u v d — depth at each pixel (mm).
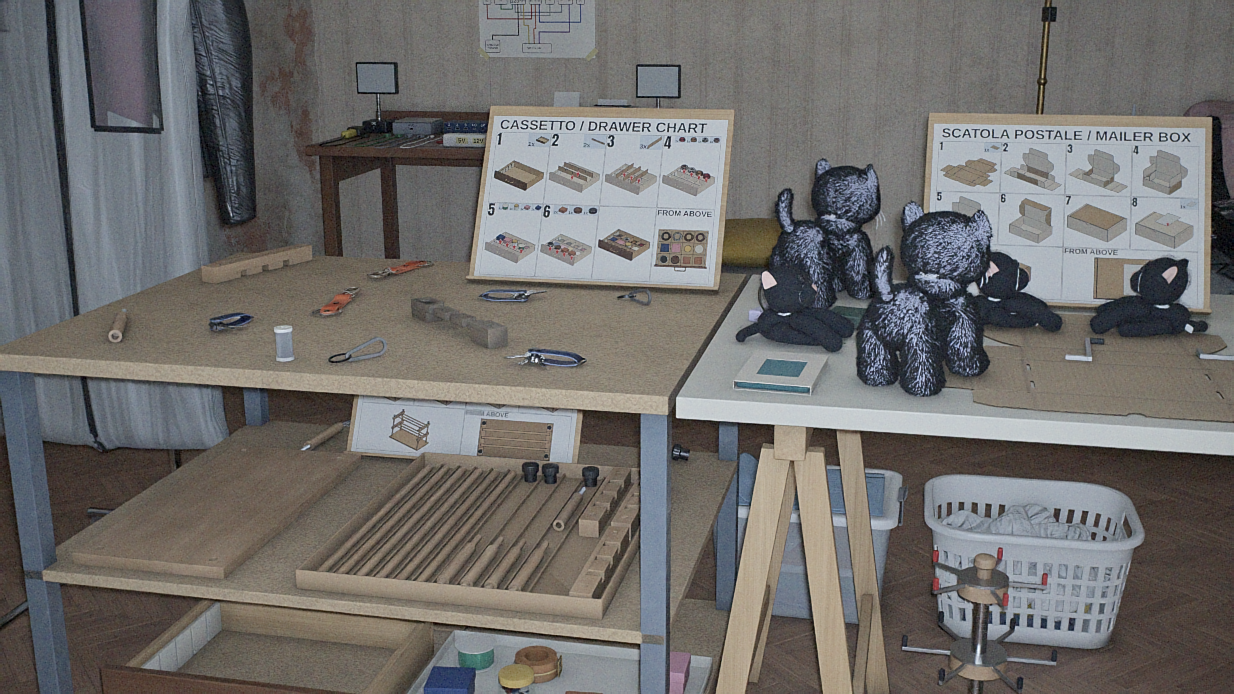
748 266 4042
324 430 2559
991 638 2627
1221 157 4033
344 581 1908
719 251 2247
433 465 2404
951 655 2223
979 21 4346
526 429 2412
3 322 2674
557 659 2272
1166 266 1915
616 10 4600
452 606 1874
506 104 4775
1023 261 2140
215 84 2564
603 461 2439
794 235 2105
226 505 2193
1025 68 4351
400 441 2455
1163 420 1579
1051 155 2169
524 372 1787
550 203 2328
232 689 2076
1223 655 2569
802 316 1891
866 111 4500
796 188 4620
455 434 2437
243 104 2596
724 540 2484
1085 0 4258
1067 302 2111
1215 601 2793
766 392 1694
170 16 2392
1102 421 1577
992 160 2187
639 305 2155
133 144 2501
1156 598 2808
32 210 2606
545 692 2226
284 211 5080
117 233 2562
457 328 2016
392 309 2136
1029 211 2156
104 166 2534
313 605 1904
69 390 2689
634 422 3948
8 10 2500
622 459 2449
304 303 2179
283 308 2146
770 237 4022
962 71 4398
